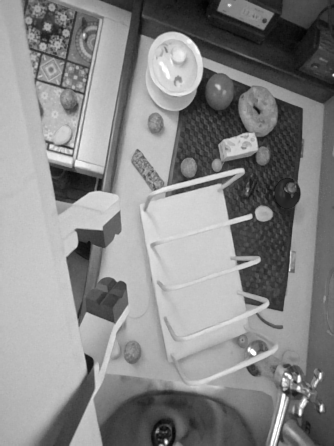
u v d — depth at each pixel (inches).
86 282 18.47
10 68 2.38
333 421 19.39
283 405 17.08
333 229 22.37
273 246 23.17
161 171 21.71
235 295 21.27
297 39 23.53
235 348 21.76
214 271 21.06
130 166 21.18
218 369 21.30
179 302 20.32
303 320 23.36
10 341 2.79
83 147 21.86
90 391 4.29
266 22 21.02
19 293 2.81
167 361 20.47
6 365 2.78
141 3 21.22
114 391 19.40
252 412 21.55
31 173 2.75
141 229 20.94
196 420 26.23
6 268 2.63
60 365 3.57
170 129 22.19
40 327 3.15
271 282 22.84
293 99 25.20
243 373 21.72
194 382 15.05
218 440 26.19
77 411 3.87
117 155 19.92
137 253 20.71
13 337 2.81
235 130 23.38
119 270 20.29
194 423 26.17
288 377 17.16
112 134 19.76
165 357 20.47
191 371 20.81
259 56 22.69
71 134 21.53
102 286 5.91
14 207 2.62
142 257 20.76
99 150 22.12
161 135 21.98
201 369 21.00
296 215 24.13
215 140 22.86
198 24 21.66
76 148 21.88
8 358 2.79
